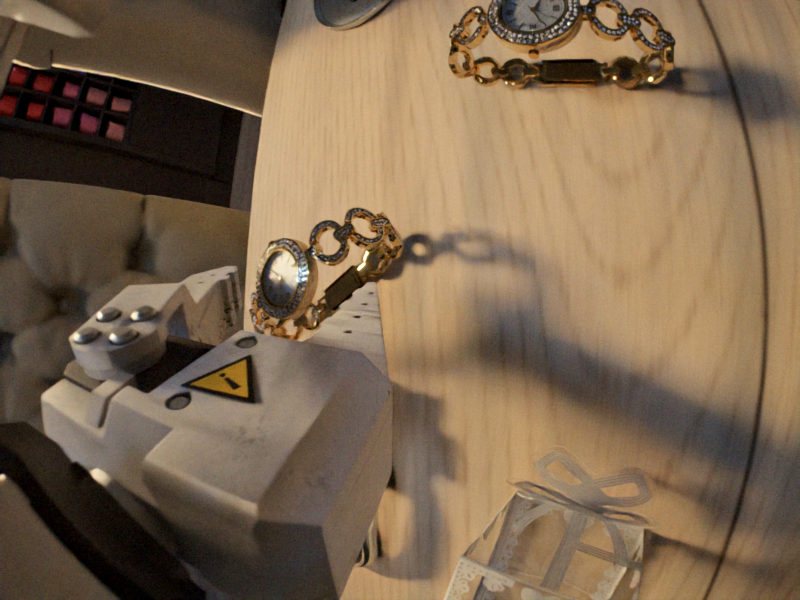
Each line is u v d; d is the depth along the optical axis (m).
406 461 0.155
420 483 0.151
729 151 0.094
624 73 0.113
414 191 0.160
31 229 0.312
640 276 0.112
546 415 0.127
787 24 0.070
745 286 0.092
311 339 0.089
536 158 0.133
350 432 0.057
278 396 0.058
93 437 0.051
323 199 0.188
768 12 0.074
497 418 0.136
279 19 0.266
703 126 0.098
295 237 0.197
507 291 0.137
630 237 0.114
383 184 0.169
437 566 0.144
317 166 0.192
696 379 0.100
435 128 0.156
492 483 0.135
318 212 0.189
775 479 0.078
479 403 0.140
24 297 0.304
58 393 0.058
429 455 0.150
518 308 0.135
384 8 0.176
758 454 0.084
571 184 0.125
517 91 0.137
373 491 0.067
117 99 1.055
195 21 0.205
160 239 0.441
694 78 0.098
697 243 0.101
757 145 0.087
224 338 0.502
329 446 0.053
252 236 0.218
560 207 0.128
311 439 0.051
